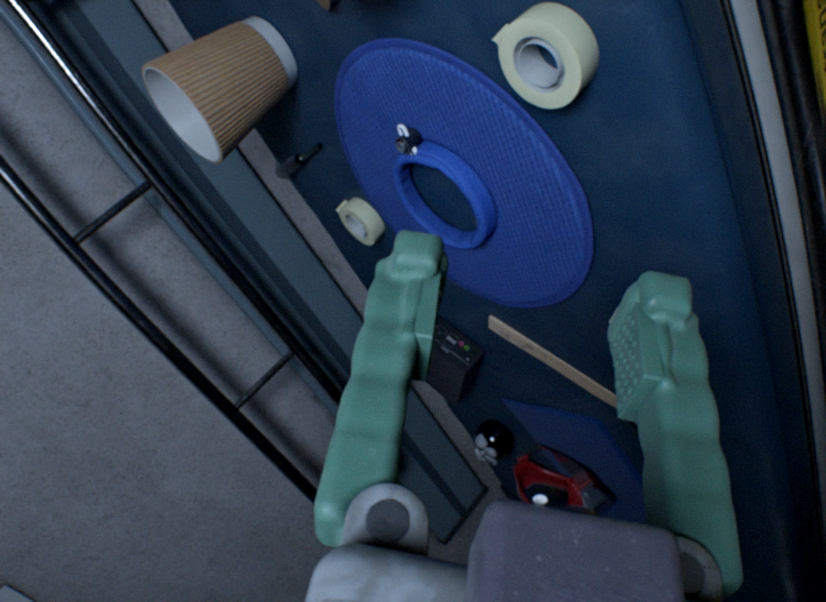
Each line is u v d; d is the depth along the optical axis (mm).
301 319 971
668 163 340
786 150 363
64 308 779
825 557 654
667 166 342
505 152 419
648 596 85
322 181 692
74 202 766
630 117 335
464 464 1262
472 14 361
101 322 810
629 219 393
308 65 532
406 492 128
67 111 741
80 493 825
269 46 518
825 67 326
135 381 850
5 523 767
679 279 177
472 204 467
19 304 744
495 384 772
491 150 428
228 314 918
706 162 331
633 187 371
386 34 429
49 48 624
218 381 926
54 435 793
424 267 177
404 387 153
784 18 242
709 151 328
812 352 464
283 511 1035
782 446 474
